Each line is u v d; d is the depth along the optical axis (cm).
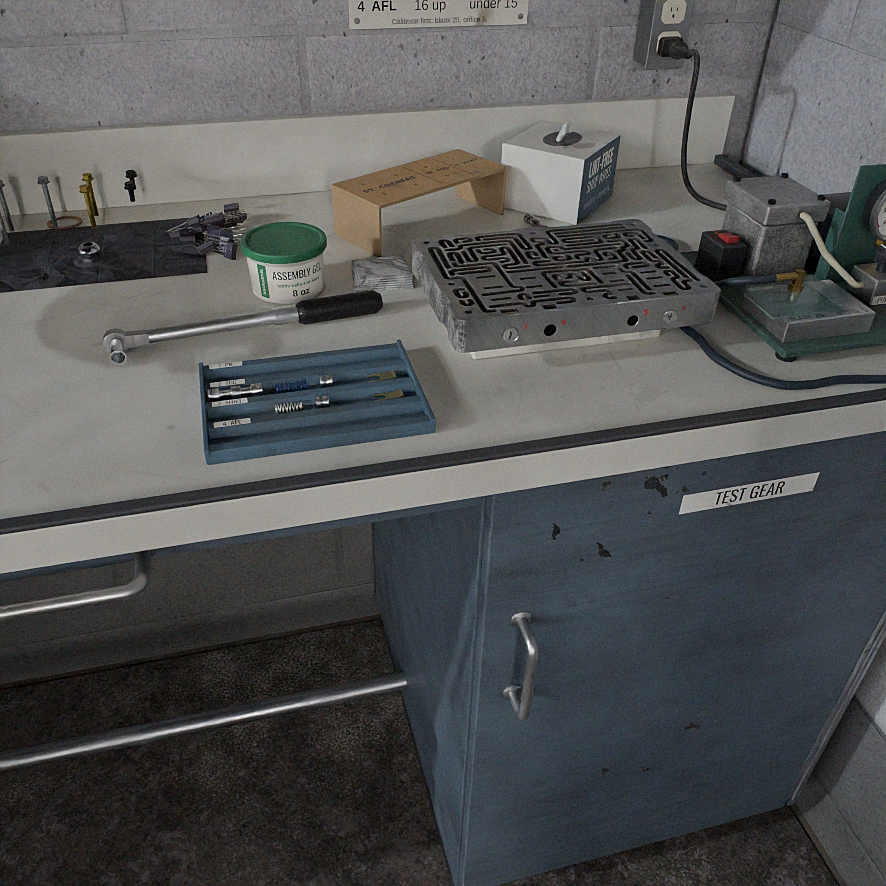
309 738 150.0
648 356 81.2
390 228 104.7
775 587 91.6
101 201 107.5
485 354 79.7
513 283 77.6
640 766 108.5
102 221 104.7
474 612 83.5
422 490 67.5
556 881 130.7
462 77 112.4
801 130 116.6
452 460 66.7
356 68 108.2
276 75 106.1
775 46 119.3
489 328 73.0
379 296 85.8
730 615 92.6
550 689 92.0
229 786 142.2
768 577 90.1
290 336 82.7
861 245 88.5
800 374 79.2
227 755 146.9
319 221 106.0
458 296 76.3
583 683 93.0
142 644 160.8
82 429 69.7
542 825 111.3
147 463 66.3
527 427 71.3
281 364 76.6
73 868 130.5
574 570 80.6
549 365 79.4
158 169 107.0
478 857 112.1
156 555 68.2
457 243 84.6
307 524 70.5
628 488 75.6
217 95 105.7
